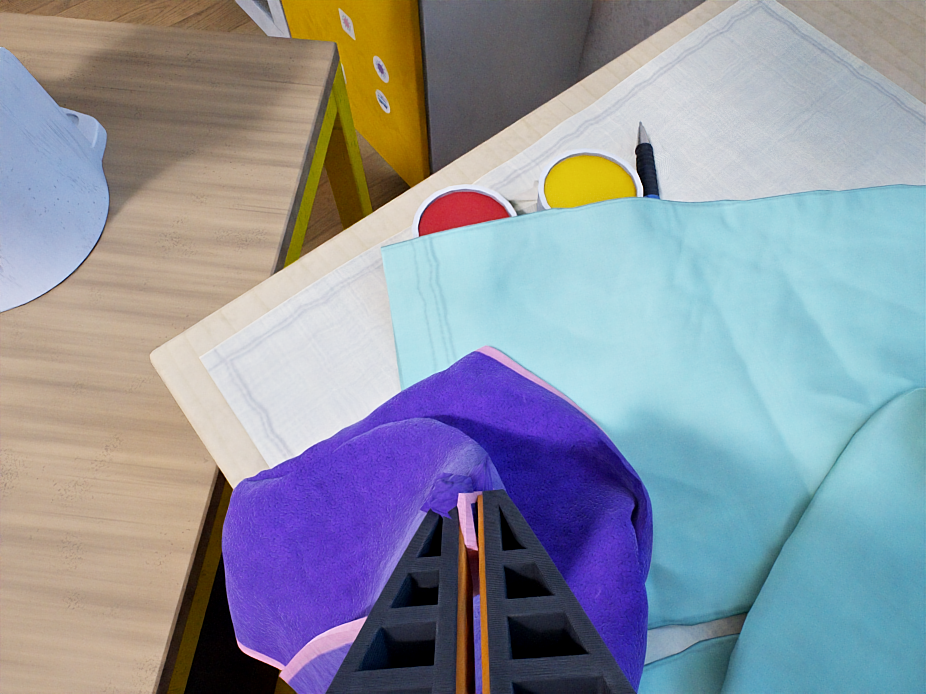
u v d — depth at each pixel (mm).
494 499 119
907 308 290
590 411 273
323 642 178
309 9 1014
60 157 384
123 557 329
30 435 356
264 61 470
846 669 226
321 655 191
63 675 307
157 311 386
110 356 375
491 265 281
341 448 245
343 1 895
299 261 309
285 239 413
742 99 347
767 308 293
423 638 94
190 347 291
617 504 244
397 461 244
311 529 246
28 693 304
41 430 357
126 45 477
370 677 84
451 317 285
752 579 245
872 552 237
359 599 236
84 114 438
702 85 351
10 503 340
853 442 258
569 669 82
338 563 244
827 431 269
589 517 245
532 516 253
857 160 329
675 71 356
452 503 118
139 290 392
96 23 487
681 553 249
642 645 217
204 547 341
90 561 328
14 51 475
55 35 482
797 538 243
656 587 245
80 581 324
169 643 313
